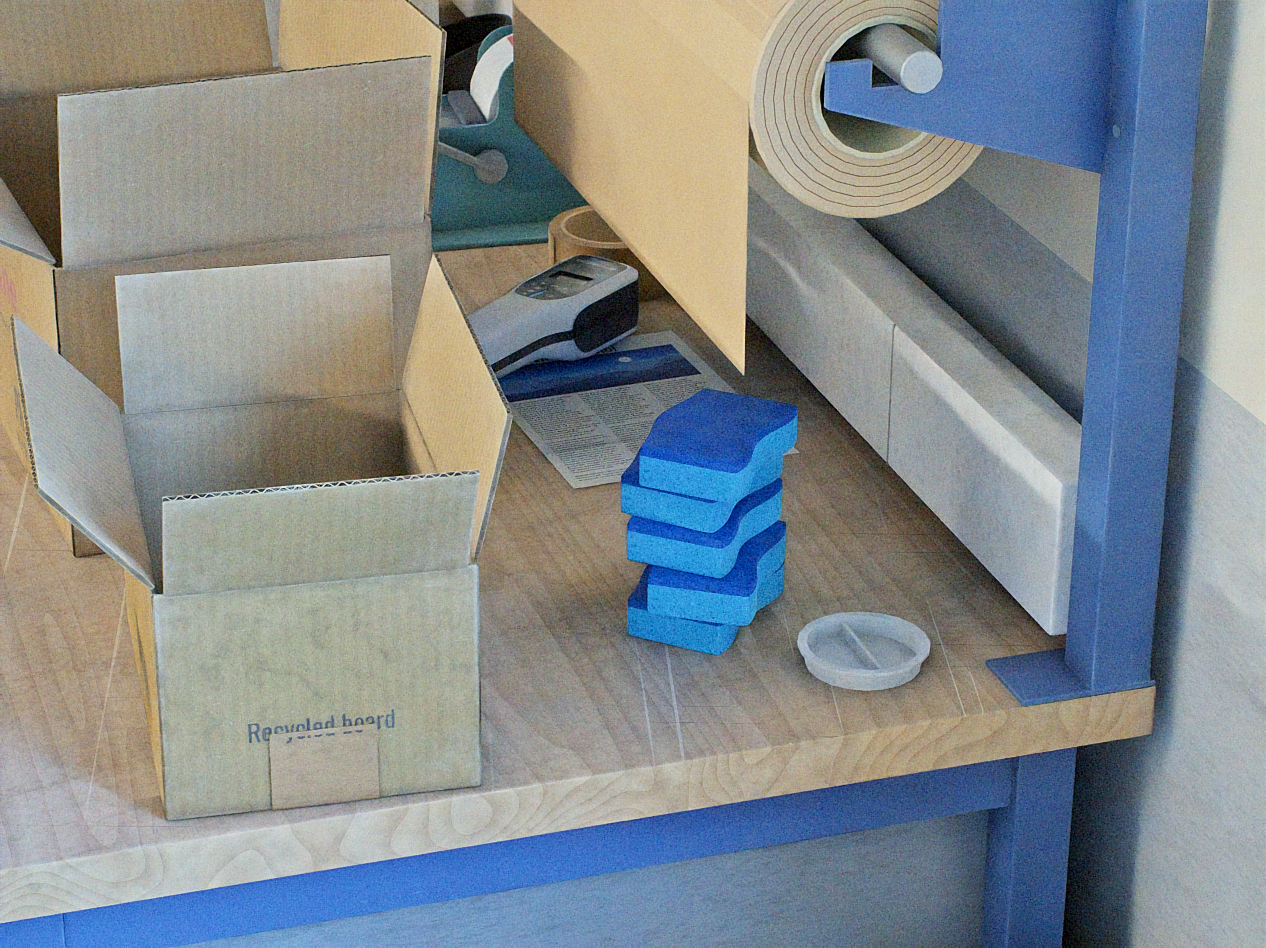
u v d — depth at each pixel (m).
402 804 1.778
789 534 2.094
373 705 1.756
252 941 1.852
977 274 2.134
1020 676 1.911
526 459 2.198
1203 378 1.838
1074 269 1.987
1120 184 1.774
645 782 1.821
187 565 1.680
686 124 1.852
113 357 2.005
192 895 1.786
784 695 1.895
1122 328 1.799
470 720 1.775
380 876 1.820
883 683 1.901
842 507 2.133
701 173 1.838
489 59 2.600
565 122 2.096
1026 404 1.981
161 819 1.760
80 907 1.737
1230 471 1.820
